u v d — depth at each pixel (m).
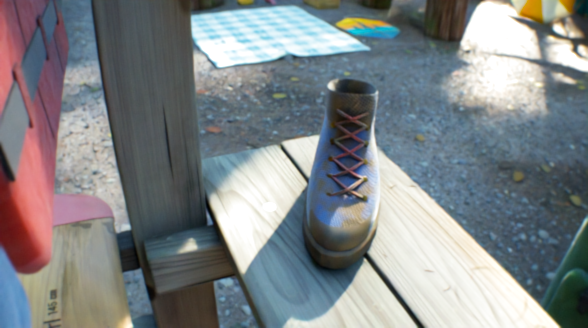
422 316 0.372
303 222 0.450
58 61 0.392
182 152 0.453
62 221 0.527
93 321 0.404
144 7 0.364
